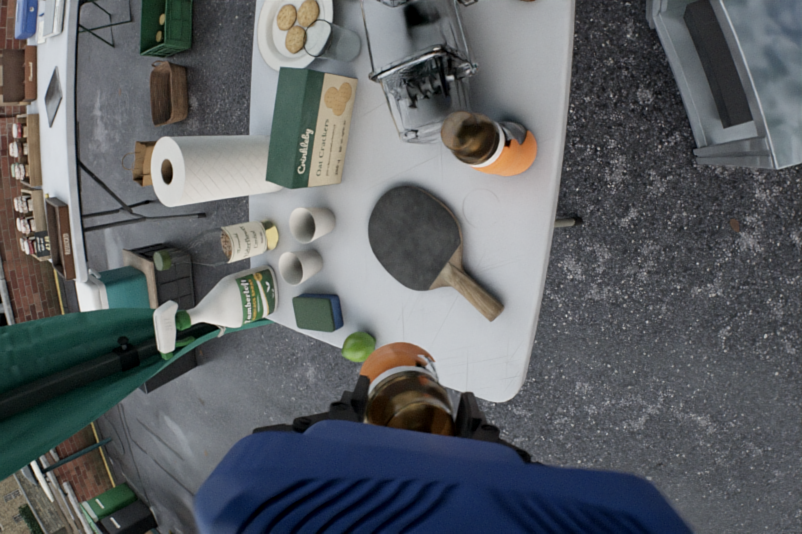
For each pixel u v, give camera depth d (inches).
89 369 29.41
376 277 28.54
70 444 172.53
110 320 32.05
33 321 26.65
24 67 60.98
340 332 31.34
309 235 29.09
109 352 32.80
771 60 13.95
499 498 2.46
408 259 26.39
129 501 171.42
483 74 21.94
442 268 25.15
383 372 11.32
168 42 72.90
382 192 26.90
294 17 27.15
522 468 2.77
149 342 35.05
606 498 2.43
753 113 16.14
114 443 165.71
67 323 29.05
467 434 8.62
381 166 26.54
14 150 62.65
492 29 21.06
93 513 155.51
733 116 29.37
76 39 54.21
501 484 2.55
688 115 35.32
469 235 24.47
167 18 71.56
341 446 2.80
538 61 20.27
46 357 27.86
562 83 19.95
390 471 2.57
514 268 23.46
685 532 2.20
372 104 25.92
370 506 2.28
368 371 11.78
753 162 18.39
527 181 22.05
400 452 2.83
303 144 24.04
